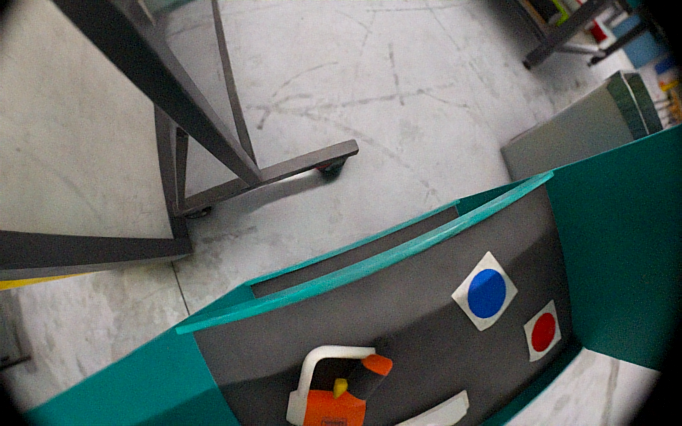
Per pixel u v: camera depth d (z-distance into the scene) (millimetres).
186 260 719
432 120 869
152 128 667
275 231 759
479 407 265
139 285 685
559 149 572
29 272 172
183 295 697
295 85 852
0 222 127
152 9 128
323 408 224
